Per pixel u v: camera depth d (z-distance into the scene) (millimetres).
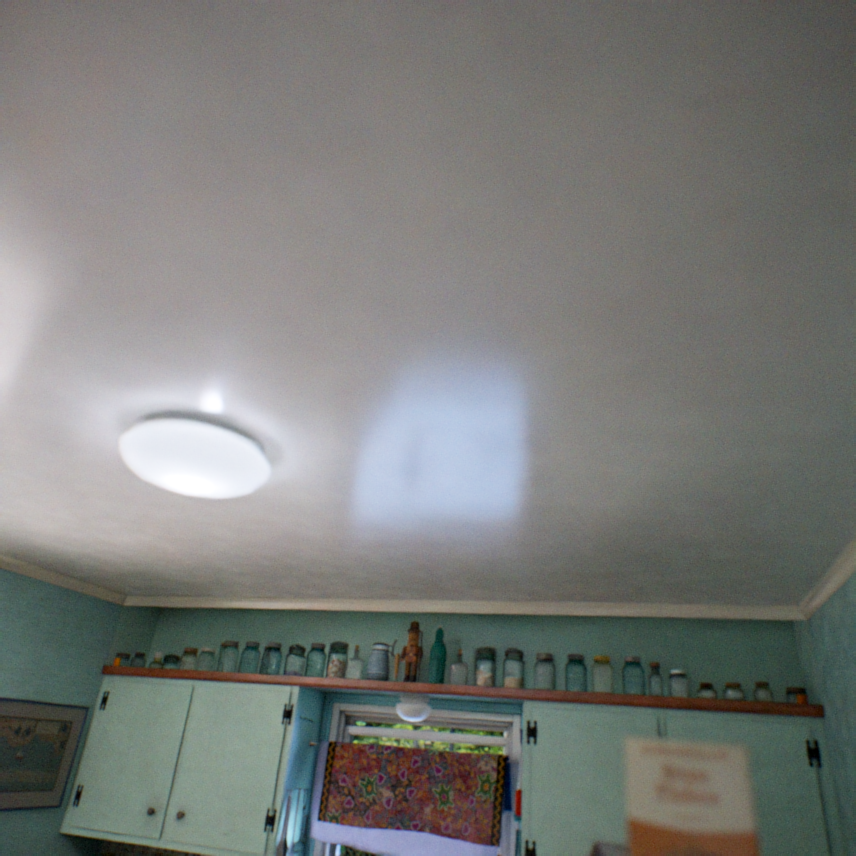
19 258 1059
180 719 3321
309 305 1112
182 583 3310
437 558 2502
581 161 802
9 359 1362
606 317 1077
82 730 3394
